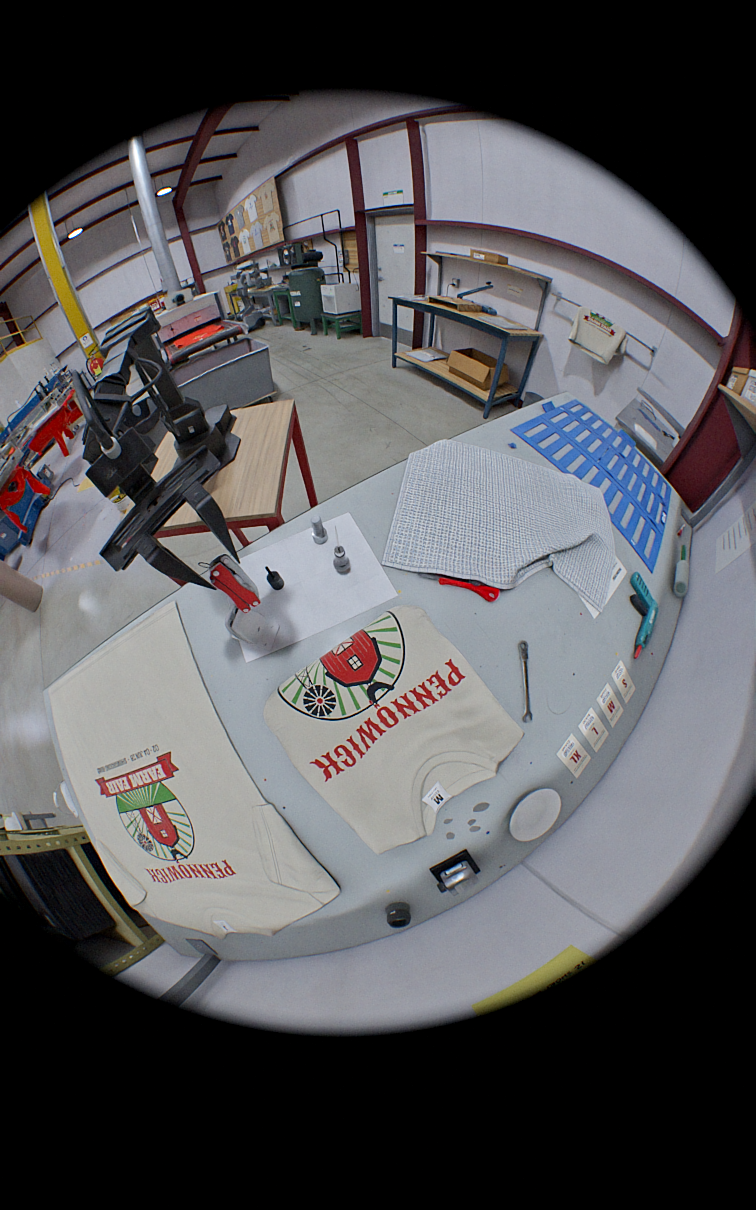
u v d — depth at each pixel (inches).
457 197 29.57
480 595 18.63
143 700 16.43
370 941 5.97
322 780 12.13
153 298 171.22
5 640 56.63
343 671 15.05
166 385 17.59
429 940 4.88
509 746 12.25
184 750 14.68
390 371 104.21
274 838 11.36
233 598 11.72
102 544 72.08
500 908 5.33
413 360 94.26
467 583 18.76
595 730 12.27
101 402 7.44
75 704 15.87
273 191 59.55
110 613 59.60
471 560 19.90
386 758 13.24
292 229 95.50
